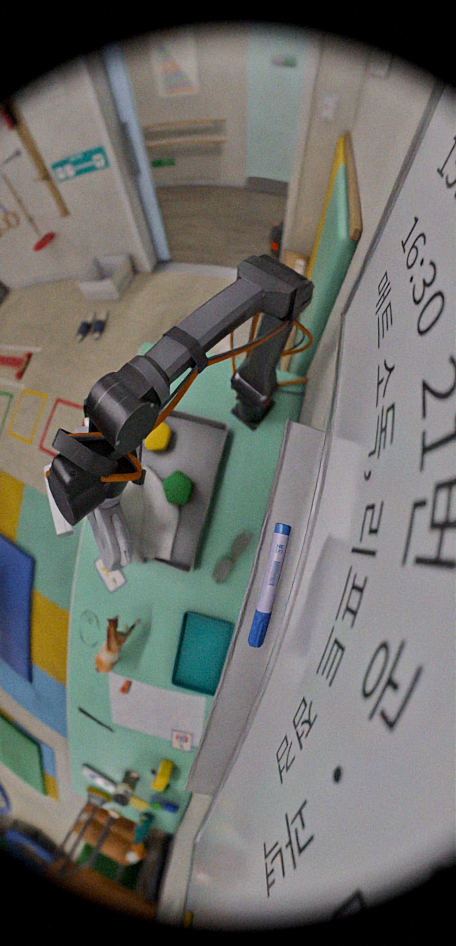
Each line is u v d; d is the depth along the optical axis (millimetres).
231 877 69
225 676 277
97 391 232
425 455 107
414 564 96
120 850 597
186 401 739
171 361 257
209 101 928
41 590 1366
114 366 1588
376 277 201
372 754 62
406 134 100
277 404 736
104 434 242
